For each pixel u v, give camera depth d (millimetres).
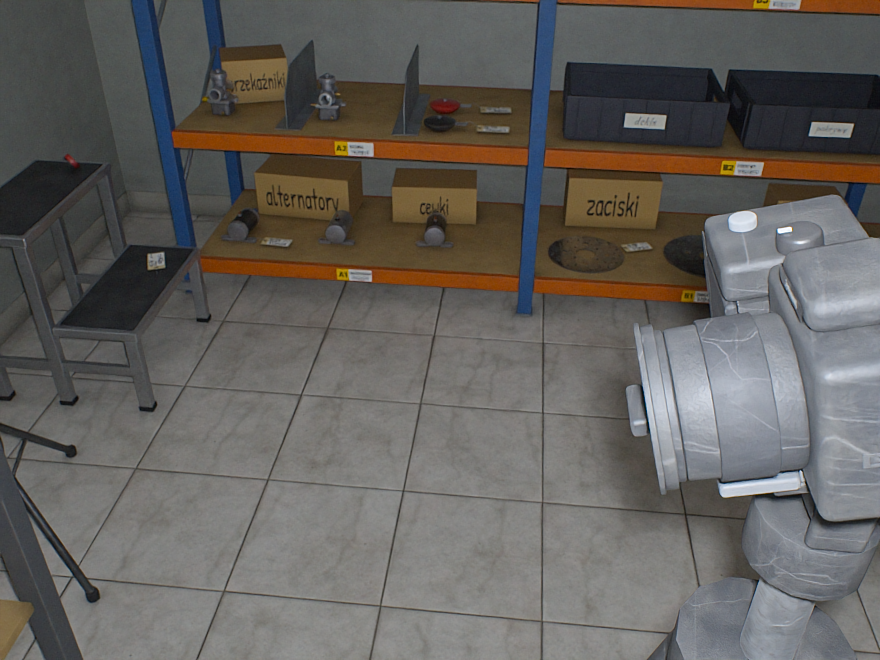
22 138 2254
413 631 1491
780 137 2073
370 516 1721
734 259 320
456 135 2169
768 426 278
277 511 1730
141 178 2836
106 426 1948
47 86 2356
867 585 1588
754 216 336
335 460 1860
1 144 2165
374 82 2535
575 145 2119
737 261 319
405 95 2131
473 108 2346
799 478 313
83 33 2528
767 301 324
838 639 423
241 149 2177
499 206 2690
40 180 1999
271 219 2593
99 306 1958
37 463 1842
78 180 2001
